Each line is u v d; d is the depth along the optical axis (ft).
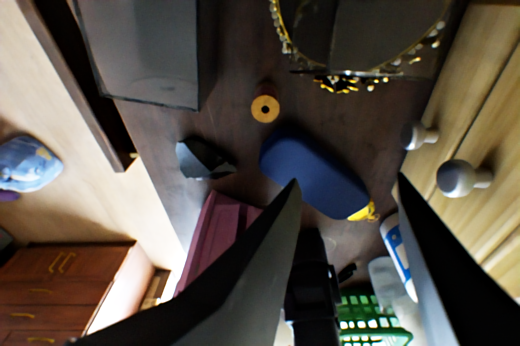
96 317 4.494
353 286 1.697
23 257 5.574
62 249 5.683
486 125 0.581
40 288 4.925
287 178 0.900
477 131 0.607
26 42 3.100
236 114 0.868
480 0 0.595
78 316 4.452
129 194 4.861
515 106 0.510
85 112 0.935
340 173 0.882
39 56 3.206
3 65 3.289
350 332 1.423
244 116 0.872
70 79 0.854
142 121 0.892
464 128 0.651
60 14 0.805
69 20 0.840
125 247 5.649
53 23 0.778
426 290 0.185
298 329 0.886
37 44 3.113
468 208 0.640
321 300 0.939
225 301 0.199
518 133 0.505
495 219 0.563
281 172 0.882
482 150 0.593
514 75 0.511
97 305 4.598
